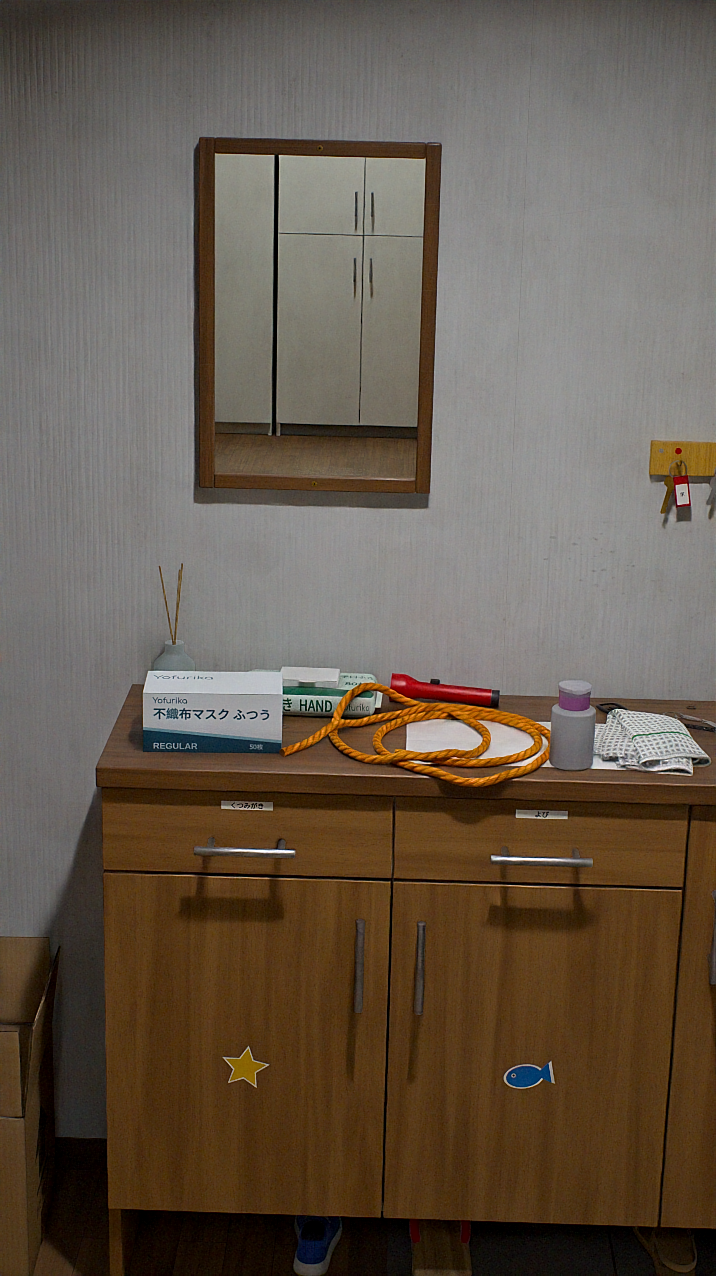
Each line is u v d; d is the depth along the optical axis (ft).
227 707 8.792
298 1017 9.017
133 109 9.021
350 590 9.654
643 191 9.075
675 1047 9.018
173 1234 10.055
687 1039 9.005
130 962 8.956
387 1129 9.173
